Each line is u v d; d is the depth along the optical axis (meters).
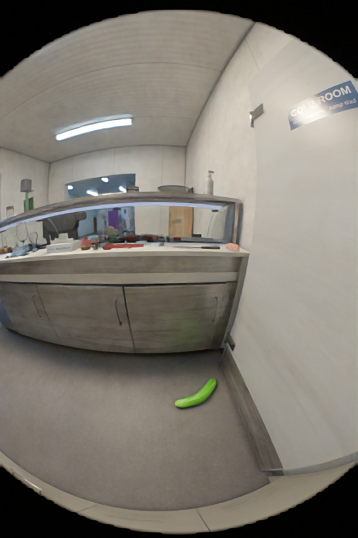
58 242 0.719
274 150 0.403
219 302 0.920
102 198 0.756
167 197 0.886
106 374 0.902
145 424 0.576
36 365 0.737
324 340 0.265
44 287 0.729
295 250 0.419
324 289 0.295
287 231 0.450
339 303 0.236
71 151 2.047
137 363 1.058
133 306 0.854
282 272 0.493
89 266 0.752
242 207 0.883
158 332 0.955
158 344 1.002
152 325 0.925
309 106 0.132
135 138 2.158
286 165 0.372
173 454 0.389
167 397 0.788
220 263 0.844
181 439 0.490
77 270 0.749
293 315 0.420
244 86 0.399
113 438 0.437
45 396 0.528
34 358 0.792
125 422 0.566
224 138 0.934
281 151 0.369
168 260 0.800
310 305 0.346
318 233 0.309
